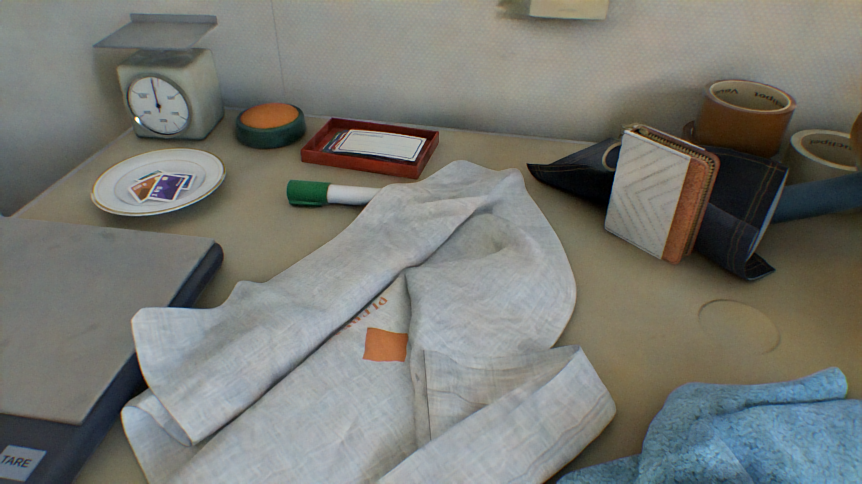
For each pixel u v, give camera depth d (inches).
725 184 23.12
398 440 15.36
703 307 19.80
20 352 16.40
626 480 14.61
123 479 14.79
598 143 28.76
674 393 15.68
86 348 16.54
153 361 16.75
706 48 26.46
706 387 15.18
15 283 18.71
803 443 13.27
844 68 25.70
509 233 20.73
